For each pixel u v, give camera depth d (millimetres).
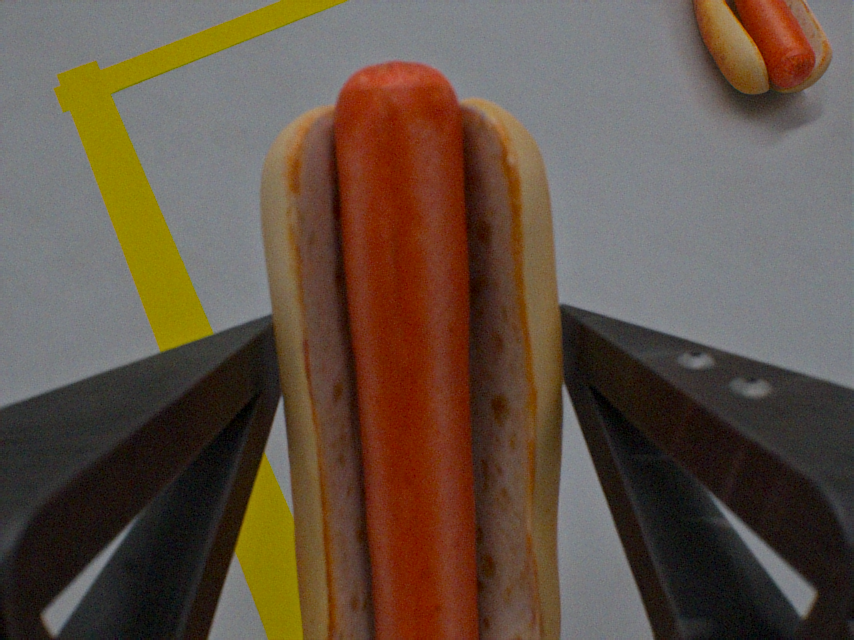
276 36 376
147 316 287
